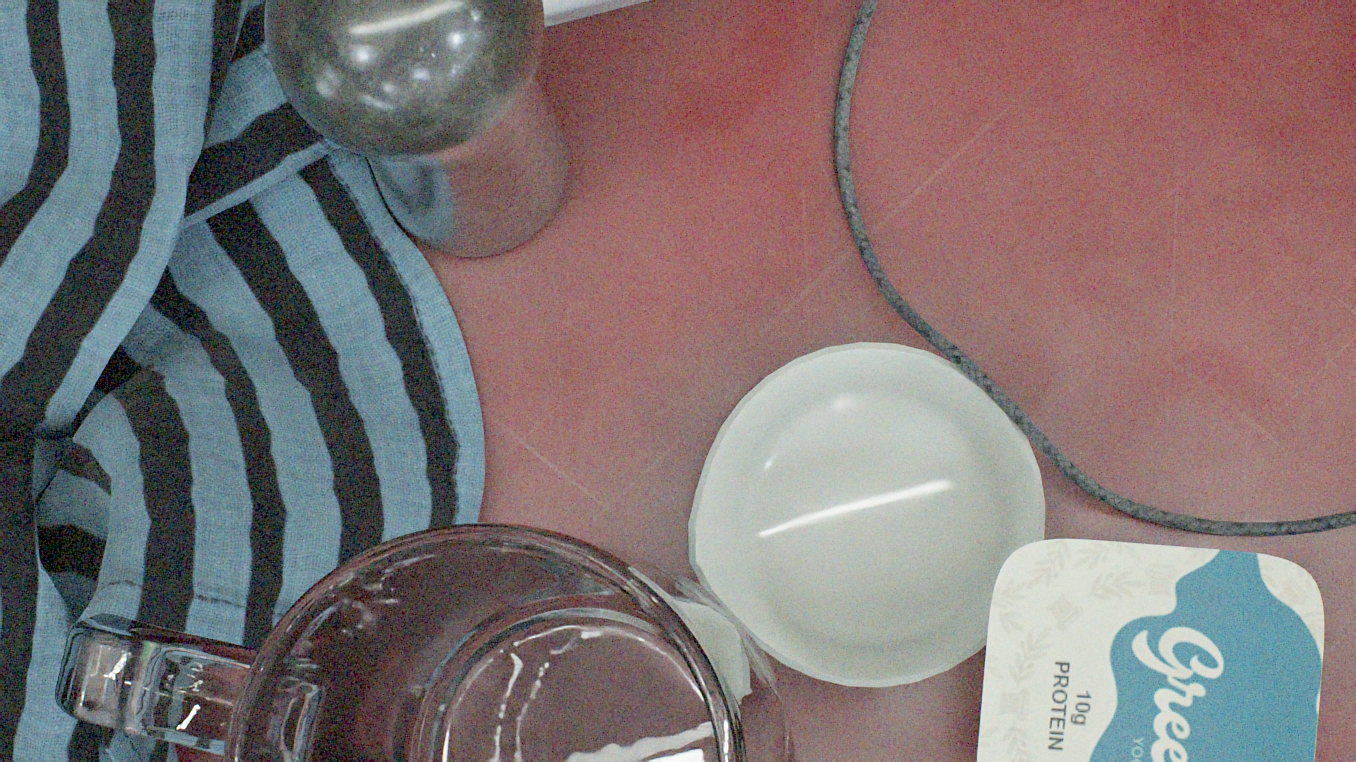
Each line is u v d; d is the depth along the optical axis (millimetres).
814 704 634
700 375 642
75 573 617
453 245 626
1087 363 640
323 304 643
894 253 643
